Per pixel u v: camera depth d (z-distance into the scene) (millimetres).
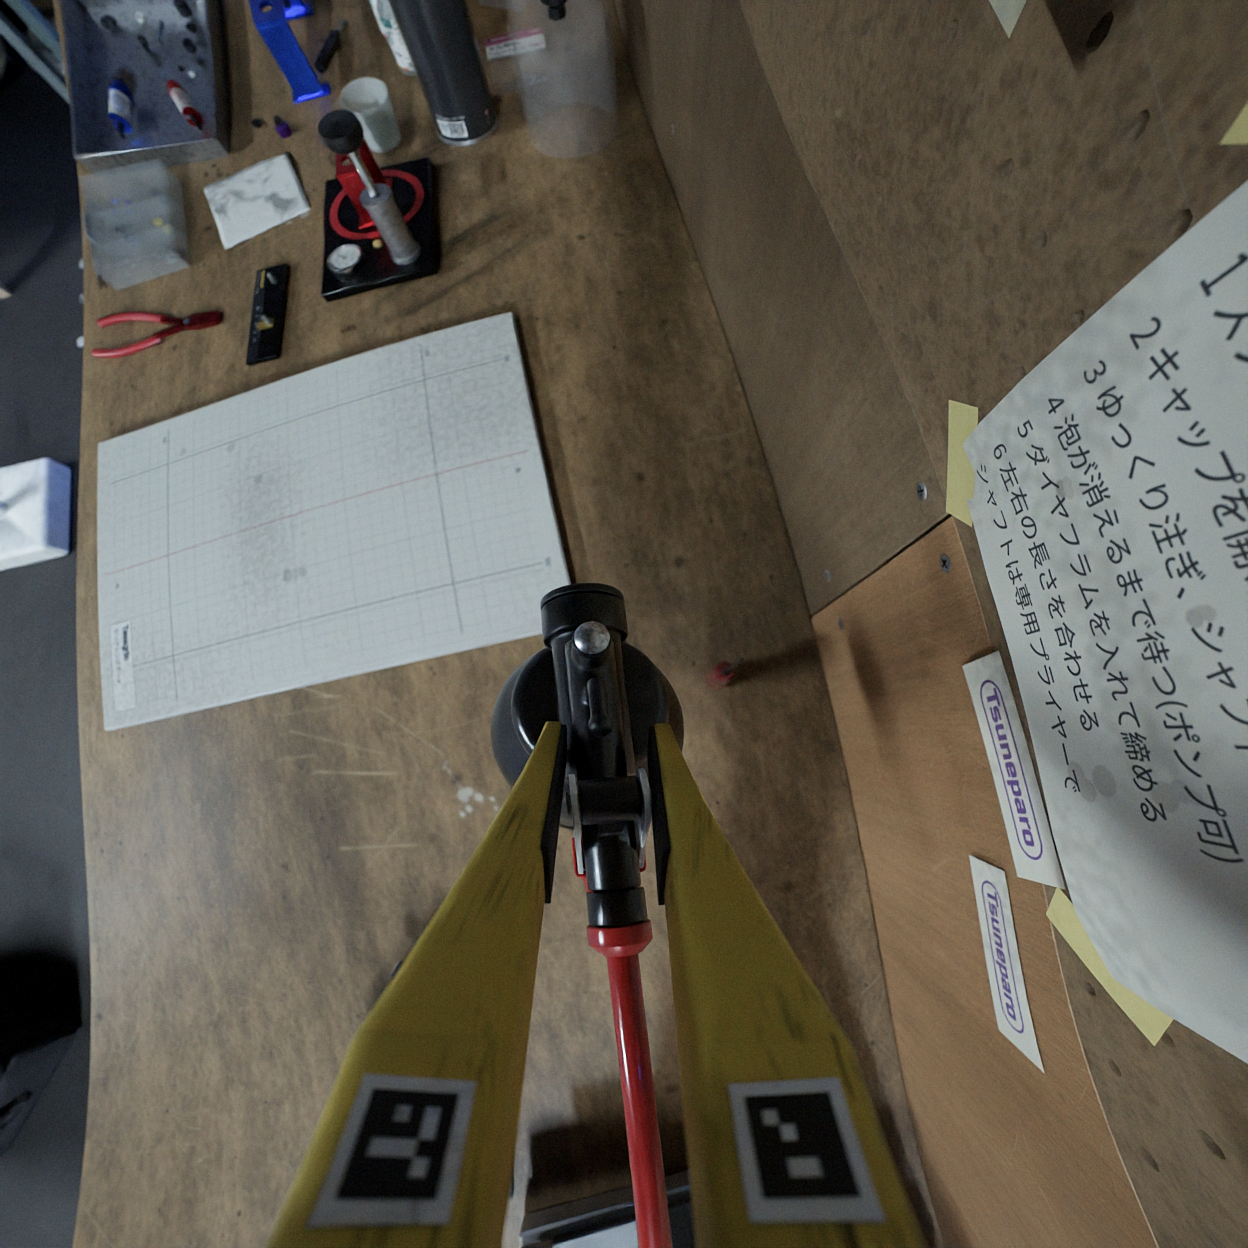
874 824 361
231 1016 395
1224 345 75
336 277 484
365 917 403
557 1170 365
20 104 1629
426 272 483
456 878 405
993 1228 269
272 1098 383
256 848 416
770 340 359
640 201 494
